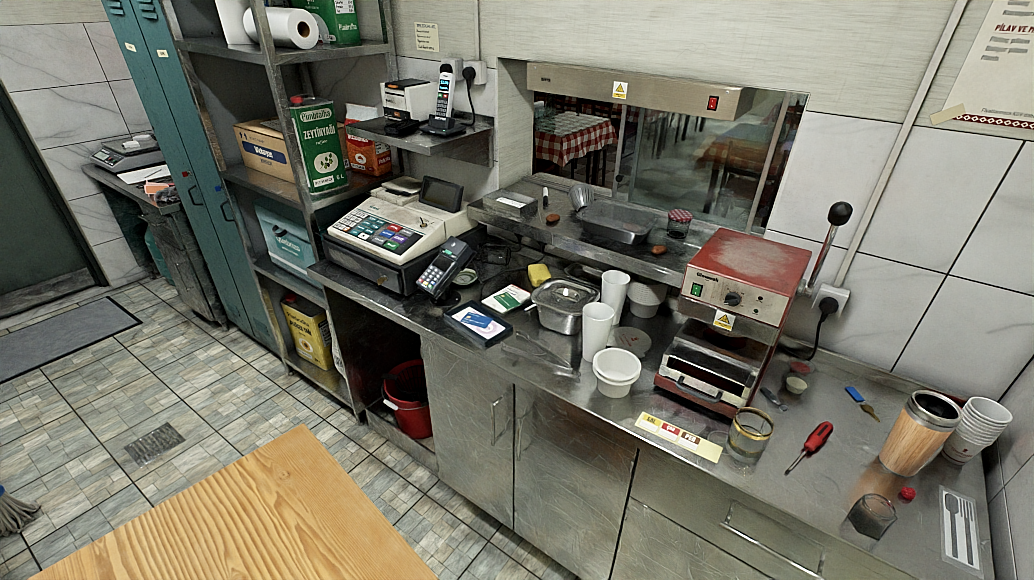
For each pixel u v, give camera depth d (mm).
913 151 1026
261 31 1350
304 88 2085
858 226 1139
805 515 929
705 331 1309
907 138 1022
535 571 1708
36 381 2452
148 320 2898
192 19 1705
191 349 2682
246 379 2491
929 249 1086
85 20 2649
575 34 1339
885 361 1245
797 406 1169
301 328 2290
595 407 1154
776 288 985
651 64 1257
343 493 855
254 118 1984
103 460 2063
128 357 2617
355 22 1652
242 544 776
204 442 2152
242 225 2048
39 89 2596
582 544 1461
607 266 1626
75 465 2040
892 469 1012
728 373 1086
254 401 2364
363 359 2051
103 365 2560
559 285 1431
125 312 2956
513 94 1642
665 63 1236
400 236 1557
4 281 2820
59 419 2247
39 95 2602
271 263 2140
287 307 2267
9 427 2203
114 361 2588
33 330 2783
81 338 2730
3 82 2481
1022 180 948
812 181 1161
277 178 1847
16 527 1790
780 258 1094
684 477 1082
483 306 1502
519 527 1651
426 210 1650
